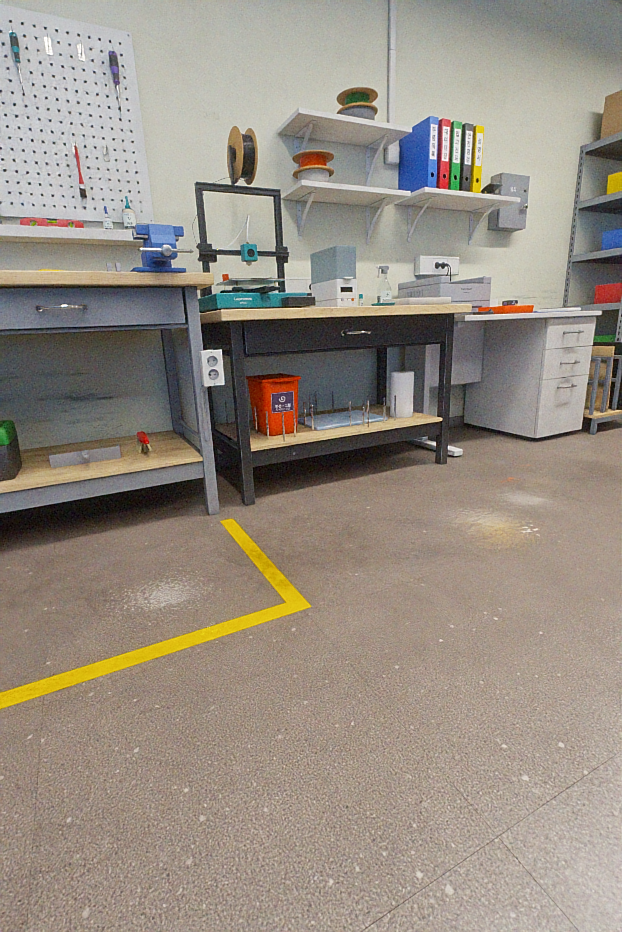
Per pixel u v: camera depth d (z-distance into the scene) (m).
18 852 0.658
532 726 0.825
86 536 1.691
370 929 0.558
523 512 1.735
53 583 1.376
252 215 2.248
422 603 1.200
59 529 1.763
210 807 0.709
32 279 1.343
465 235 2.837
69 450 1.950
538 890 0.589
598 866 0.612
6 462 1.553
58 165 1.866
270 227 2.300
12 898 0.604
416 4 2.359
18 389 1.988
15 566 1.490
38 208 1.852
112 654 1.059
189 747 0.813
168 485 2.218
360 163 2.429
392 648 1.039
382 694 0.911
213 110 2.065
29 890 0.613
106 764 0.788
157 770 0.773
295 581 1.330
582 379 2.730
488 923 0.559
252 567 1.419
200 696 0.926
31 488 1.534
